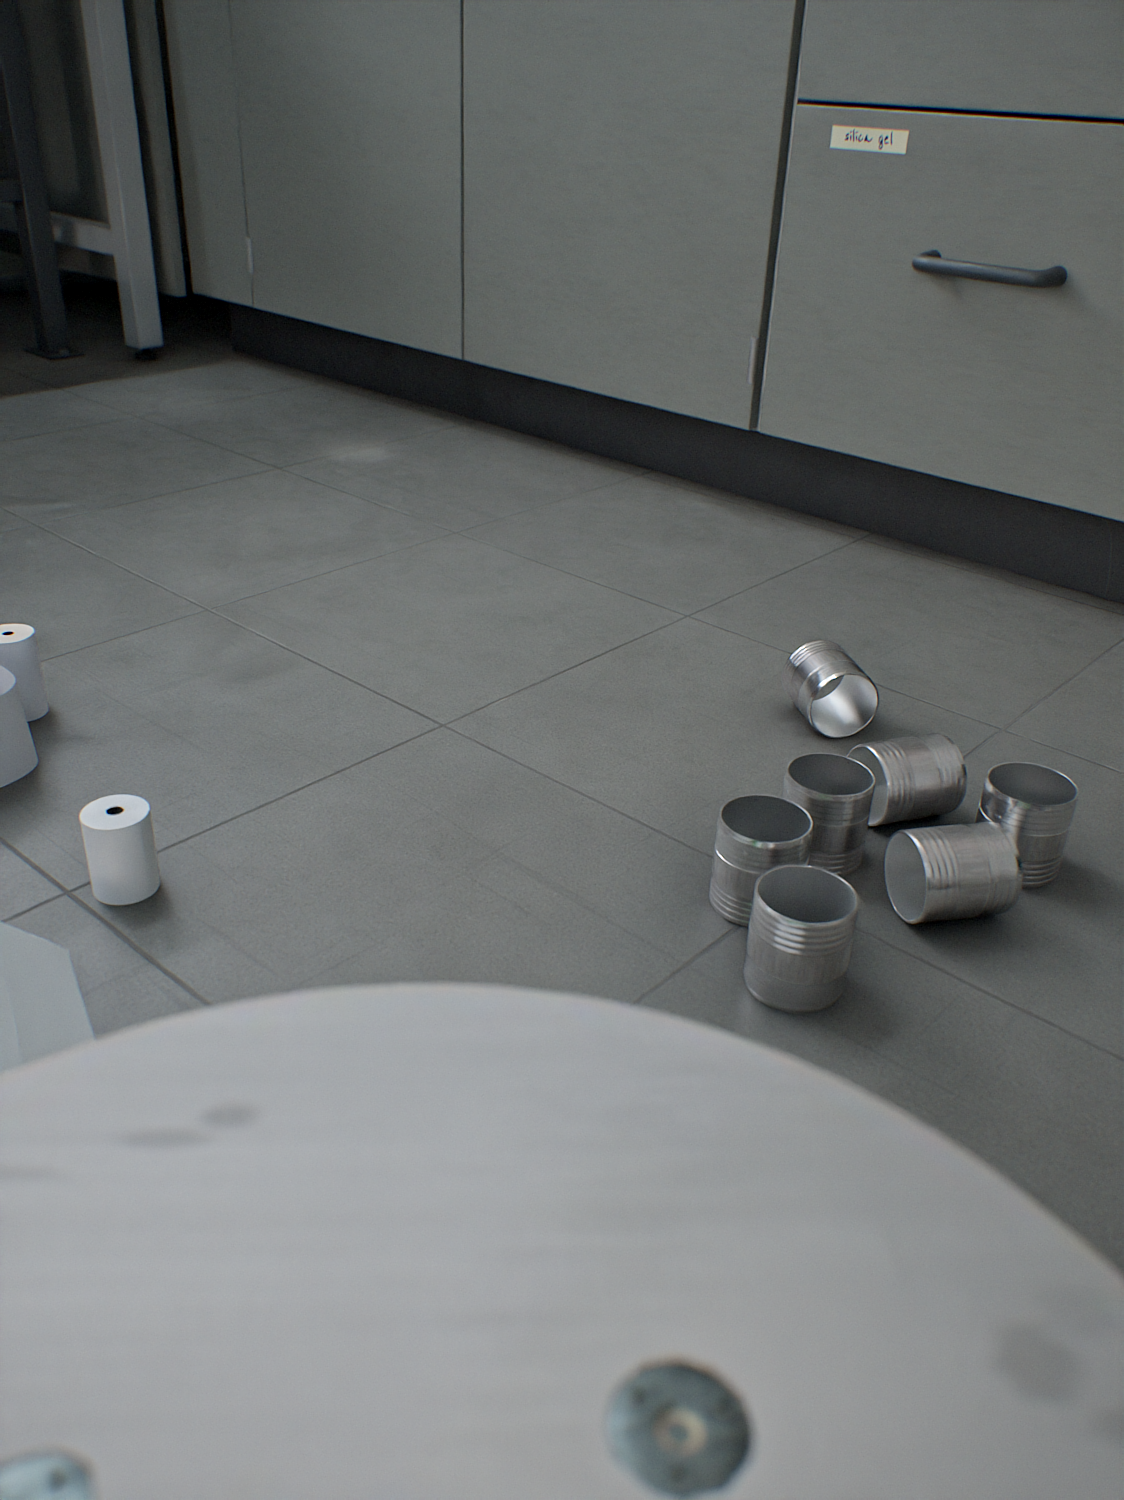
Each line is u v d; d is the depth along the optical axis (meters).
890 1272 0.318
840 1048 0.712
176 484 1.555
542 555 1.384
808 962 0.716
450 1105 0.363
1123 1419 0.286
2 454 1.636
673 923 0.808
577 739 1.019
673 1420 0.284
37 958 0.727
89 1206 0.328
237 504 1.498
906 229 1.268
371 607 1.241
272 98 1.825
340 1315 0.302
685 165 1.409
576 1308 0.306
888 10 1.209
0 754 0.915
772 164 1.339
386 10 1.625
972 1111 0.673
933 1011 0.743
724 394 1.477
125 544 1.368
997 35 1.152
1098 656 1.198
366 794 0.933
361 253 1.810
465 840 0.884
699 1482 0.270
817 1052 0.708
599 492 1.588
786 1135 0.357
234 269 2.024
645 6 1.377
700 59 1.354
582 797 0.940
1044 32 1.126
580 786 0.954
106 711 1.032
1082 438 1.222
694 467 1.629
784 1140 0.356
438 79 1.606
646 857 0.873
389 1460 0.272
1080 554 1.330
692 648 1.182
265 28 1.786
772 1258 0.321
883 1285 0.315
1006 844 0.798
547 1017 0.397
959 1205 0.338
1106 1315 0.310
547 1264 0.317
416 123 1.656
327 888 0.828
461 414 1.885
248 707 1.047
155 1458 0.271
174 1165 0.340
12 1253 0.314
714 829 0.908
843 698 1.074
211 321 2.436
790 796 0.848
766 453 1.548
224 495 1.525
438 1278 0.312
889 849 0.833
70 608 1.212
